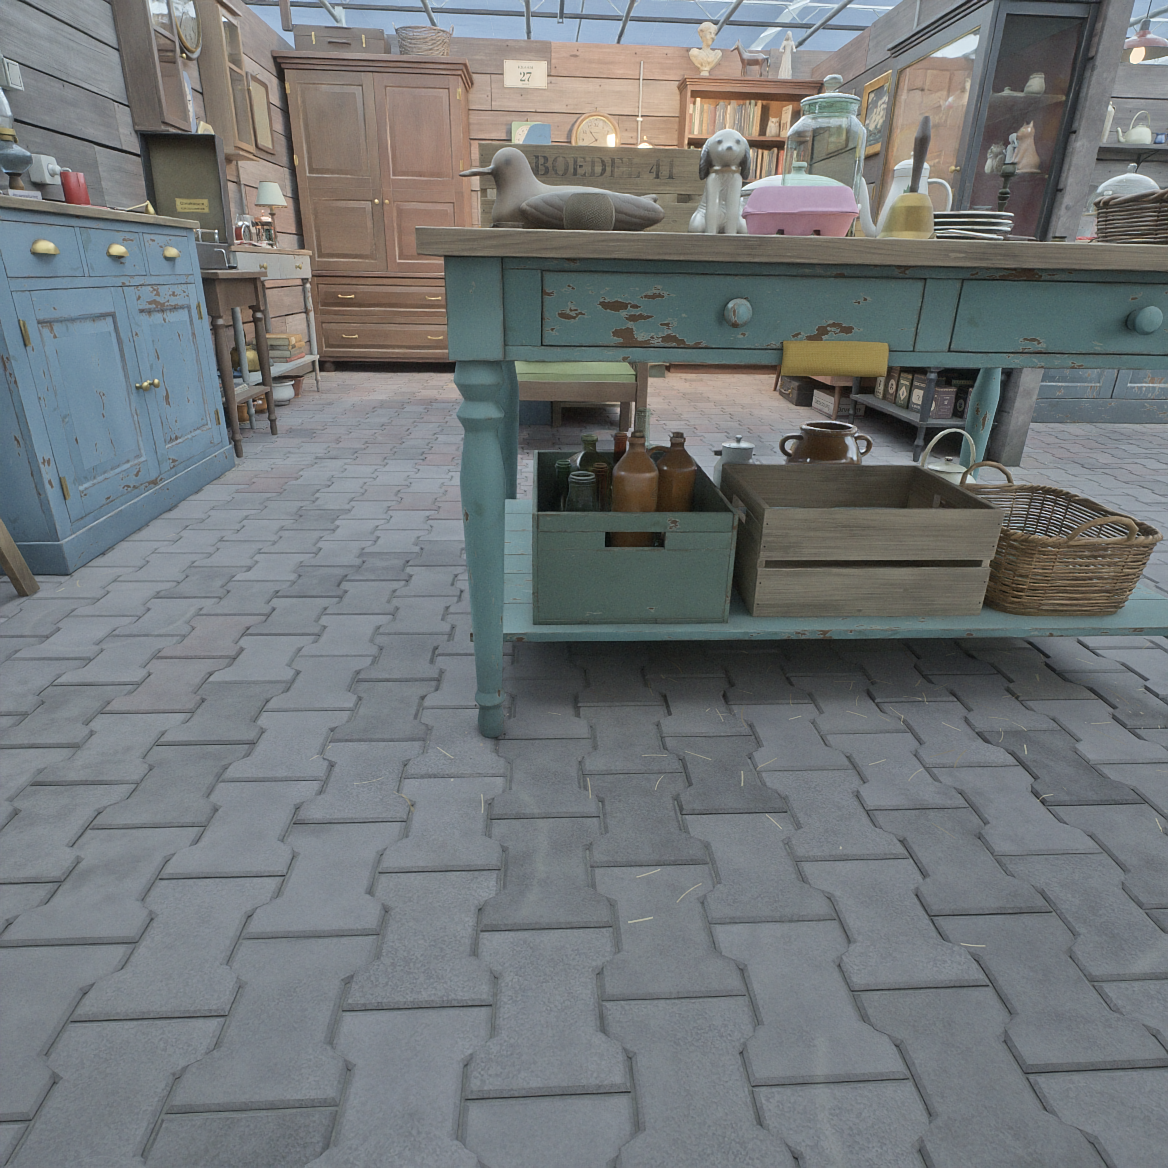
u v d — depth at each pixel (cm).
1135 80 547.6
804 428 181.3
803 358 103.3
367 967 85.2
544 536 122.5
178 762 119.2
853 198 102.3
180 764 118.8
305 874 98.0
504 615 132.0
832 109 494.4
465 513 111.2
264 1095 71.9
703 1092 72.9
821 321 102.4
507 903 94.1
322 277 519.0
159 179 306.0
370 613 171.8
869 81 441.1
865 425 397.7
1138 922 93.4
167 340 240.1
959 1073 75.2
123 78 299.6
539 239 93.2
